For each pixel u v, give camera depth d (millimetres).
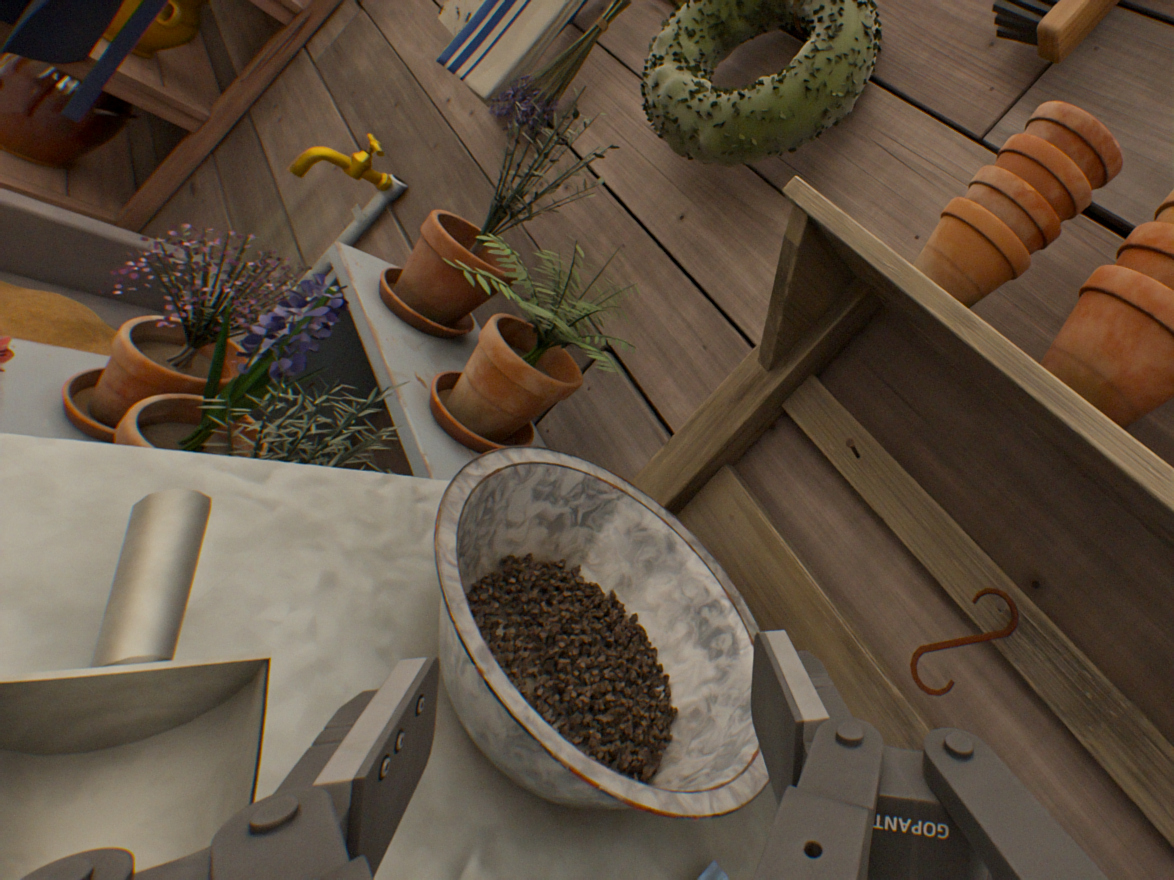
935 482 600
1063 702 482
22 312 1037
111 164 1803
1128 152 626
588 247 922
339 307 636
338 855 79
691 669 510
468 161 1134
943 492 594
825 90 705
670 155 912
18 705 220
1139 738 457
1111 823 467
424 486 494
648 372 796
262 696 255
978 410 606
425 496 486
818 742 105
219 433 687
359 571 391
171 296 667
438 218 828
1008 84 711
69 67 1430
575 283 676
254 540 358
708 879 386
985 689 528
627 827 389
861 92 752
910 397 639
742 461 697
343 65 1503
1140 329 423
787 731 117
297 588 354
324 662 333
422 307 806
